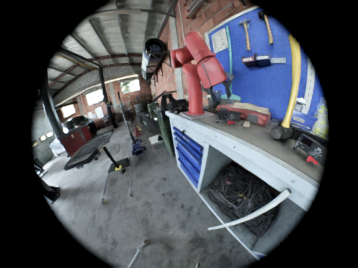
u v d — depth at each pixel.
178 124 0.600
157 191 0.781
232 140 0.200
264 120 0.229
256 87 0.409
